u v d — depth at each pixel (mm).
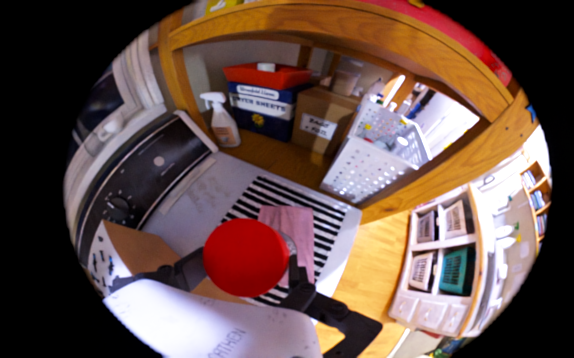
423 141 345
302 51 603
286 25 80
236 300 188
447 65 59
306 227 311
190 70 285
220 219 297
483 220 529
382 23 50
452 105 1002
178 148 298
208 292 162
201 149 358
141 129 263
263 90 386
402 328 682
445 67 63
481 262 364
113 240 76
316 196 376
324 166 560
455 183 182
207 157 385
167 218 260
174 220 263
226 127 427
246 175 377
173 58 128
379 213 393
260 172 391
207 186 334
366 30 67
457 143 143
